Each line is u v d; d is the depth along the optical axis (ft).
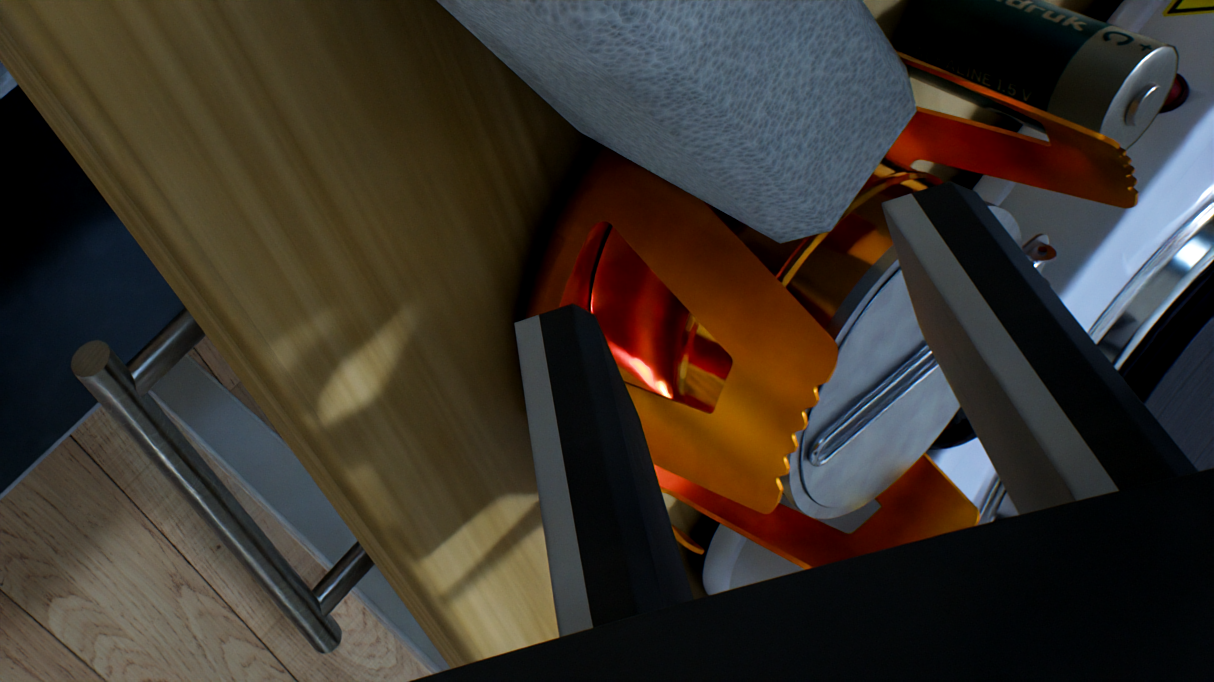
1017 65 1.161
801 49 0.764
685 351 1.028
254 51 0.801
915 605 0.368
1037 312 0.487
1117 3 1.451
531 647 0.400
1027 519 0.375
